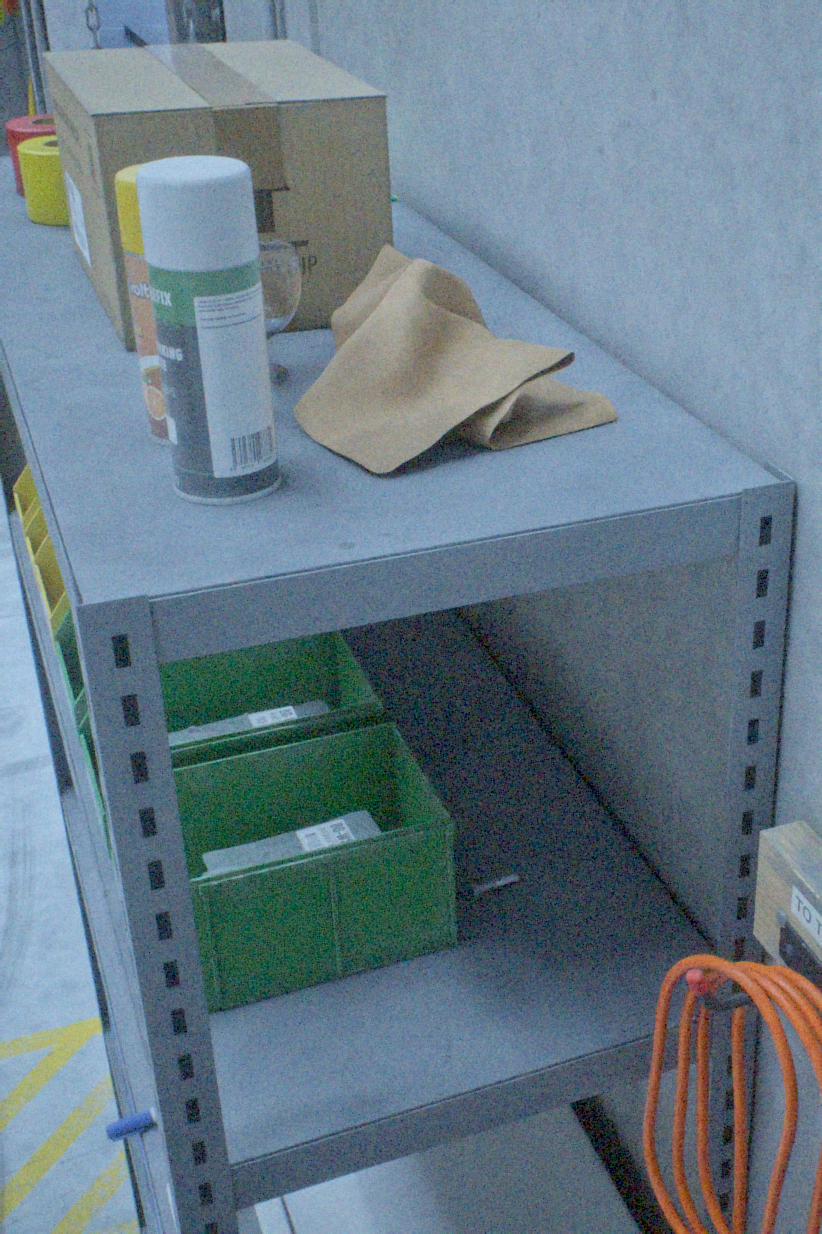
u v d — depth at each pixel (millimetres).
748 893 1133
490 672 1630
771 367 1000
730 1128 1240
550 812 1410
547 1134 1554
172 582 863
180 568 878
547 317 1296
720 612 1136
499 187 1399
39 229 1532
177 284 892
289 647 1447
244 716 1425
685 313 1100
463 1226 1454
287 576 875
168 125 1148
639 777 1345
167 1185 1533
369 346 1077
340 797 1318
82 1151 2840
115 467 1006
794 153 927
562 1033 1161
